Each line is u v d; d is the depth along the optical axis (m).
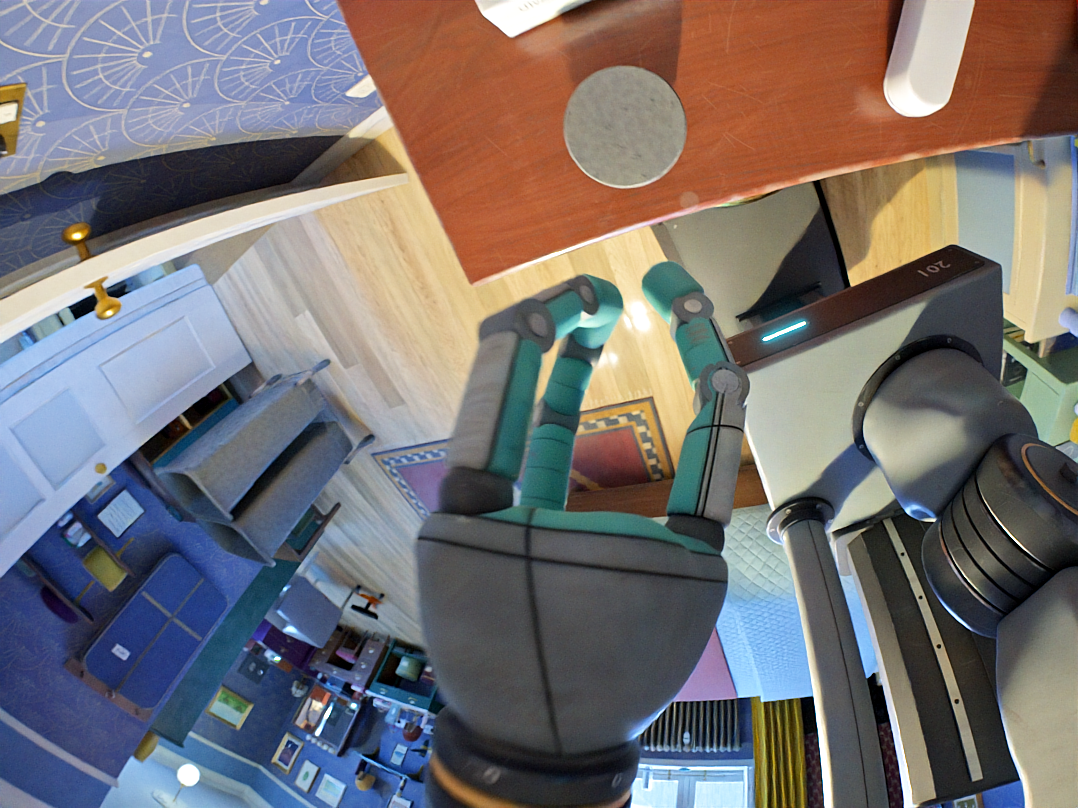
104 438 1.121
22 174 0.255
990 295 0.227
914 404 0.252
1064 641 0.084
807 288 0.902
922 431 0.242
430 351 1.621
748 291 0.957
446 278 1.417
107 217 0.541
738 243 0.897
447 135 0.270
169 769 2.121
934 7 0.113
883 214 0.931
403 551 2.710
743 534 1.171
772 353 0.330
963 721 0.174
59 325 1.077
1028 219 0.492
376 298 1.533
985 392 0.203
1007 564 0.141
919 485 0.247
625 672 0.068
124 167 0.454
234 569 2.098
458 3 0.210
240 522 1.253
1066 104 0.116
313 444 1.687
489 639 0.072
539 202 0.288
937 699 0.207
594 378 1.517
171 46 0.300
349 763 3.133
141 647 1.312
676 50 0.205
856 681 0.232
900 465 0.264
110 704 1.061
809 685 1.470
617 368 1.470
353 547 2.929
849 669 0.243
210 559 1.965
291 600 2.809
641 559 0.070
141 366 1.324
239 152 0.728
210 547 1.991
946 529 0.199
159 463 1.532
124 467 1.499
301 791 2.843
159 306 1.443
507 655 0.071
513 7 0.172
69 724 0.809
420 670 4.107
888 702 0.263
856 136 0.202
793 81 0.196
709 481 0.106
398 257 1.409
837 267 0.856
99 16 0.175
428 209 1.280
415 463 2.056
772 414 0.351
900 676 0.252
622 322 1.364
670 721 2.697
